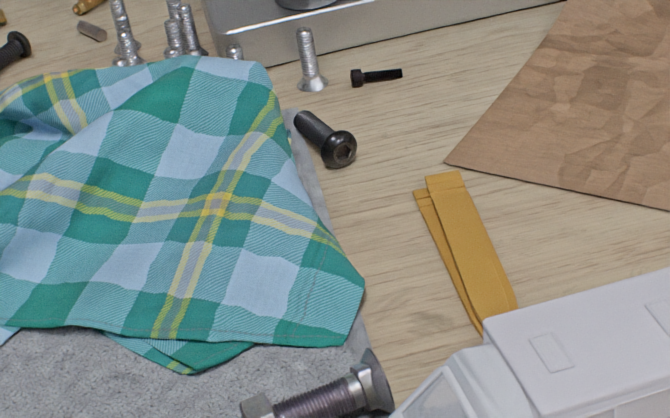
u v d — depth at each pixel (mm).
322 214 589
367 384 460
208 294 527
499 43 710
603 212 565
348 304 524
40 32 815
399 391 489
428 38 727
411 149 631
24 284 567
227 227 544
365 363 464
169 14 758
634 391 387
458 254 541
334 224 587
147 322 530
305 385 494
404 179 610
